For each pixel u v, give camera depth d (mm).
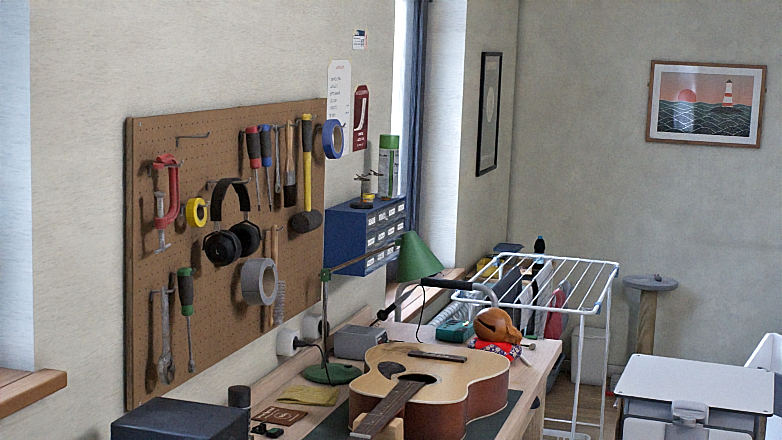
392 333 3625
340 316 3537
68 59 1949
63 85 1941
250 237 2499
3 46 1850
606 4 5965
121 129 2144
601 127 6067
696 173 5954
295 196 2875
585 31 6018
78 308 2047
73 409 2058
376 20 3646
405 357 2953
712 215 5961
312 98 3135
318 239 3209
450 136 4986
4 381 1863
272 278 2704
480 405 2803
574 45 6046
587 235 6174
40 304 1928
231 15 2578
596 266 6184
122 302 2202
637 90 5982
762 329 5968
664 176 6006
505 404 2906
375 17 3633
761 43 5763
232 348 2682
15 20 1836
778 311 5931
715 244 5978
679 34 5877
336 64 3301
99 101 2059
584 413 5597
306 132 2941
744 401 3053
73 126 1982
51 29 1891
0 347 1938
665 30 5895
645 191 6047
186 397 2514
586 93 6064
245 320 2744
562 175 6167
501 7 5630
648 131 5979
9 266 1908
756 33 5763
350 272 3301
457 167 4997
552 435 4750
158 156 2165
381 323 3749
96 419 2140
